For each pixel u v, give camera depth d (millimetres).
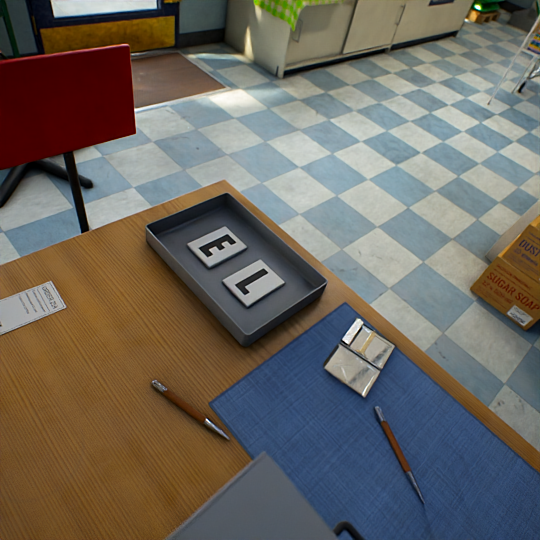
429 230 2267
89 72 652
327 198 2293
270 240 839
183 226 839
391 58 3904
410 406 667
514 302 1878
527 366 1765
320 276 772
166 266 768
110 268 742
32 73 597
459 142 3020
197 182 2183
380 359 715
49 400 575
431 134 3024
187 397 613
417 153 2803
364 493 567
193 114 2621
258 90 2995
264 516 334
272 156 2468
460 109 3412
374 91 3343
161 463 548
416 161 2731
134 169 2161
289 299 764
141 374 623
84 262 741
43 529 480
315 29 3132
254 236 857
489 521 572
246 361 669
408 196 2447
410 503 568
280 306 749
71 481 516
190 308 717
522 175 2862
